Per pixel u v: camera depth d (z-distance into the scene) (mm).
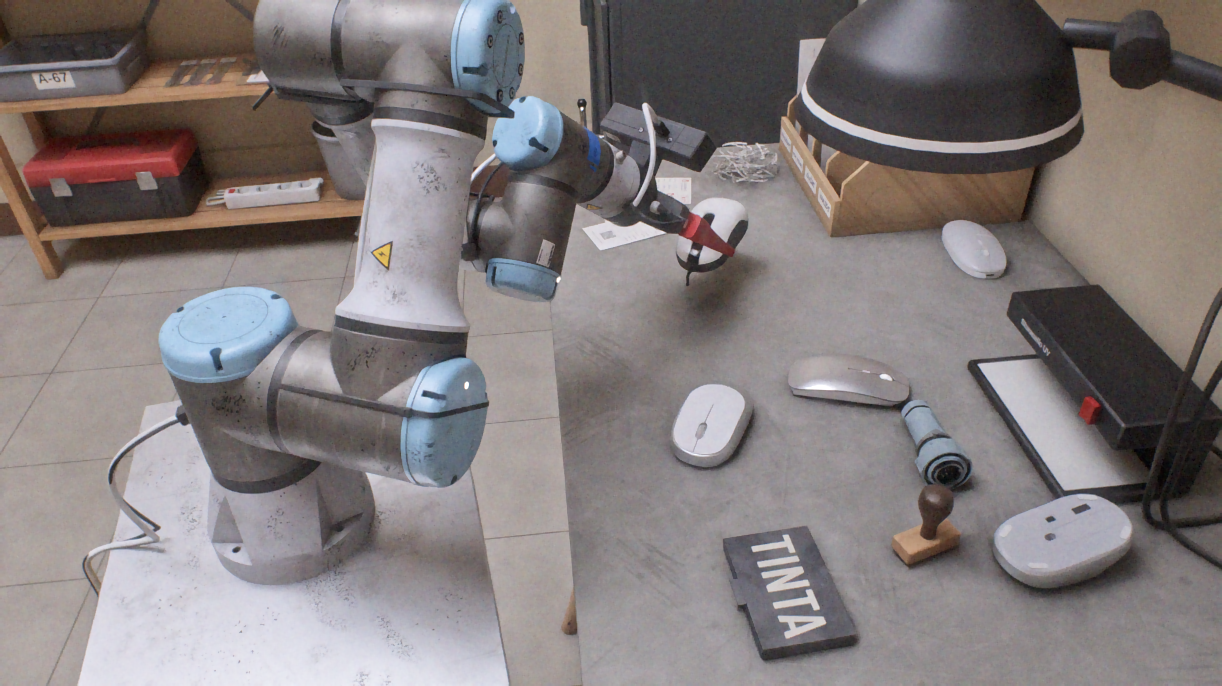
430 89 567
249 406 603
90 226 2490
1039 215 1104
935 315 972
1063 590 685
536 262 750
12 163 2370
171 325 618
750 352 933
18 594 1662
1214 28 796
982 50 368
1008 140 373
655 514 762
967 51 369
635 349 945
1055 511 709
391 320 572
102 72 2247
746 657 650
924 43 374
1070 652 643
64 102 2255
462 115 580
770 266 1063
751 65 1691
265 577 691
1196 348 638
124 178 2423
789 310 990
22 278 2551
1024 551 685
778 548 711
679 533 744
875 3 400
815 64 424
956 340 936
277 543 678
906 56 376
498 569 1665
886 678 633
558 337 967
